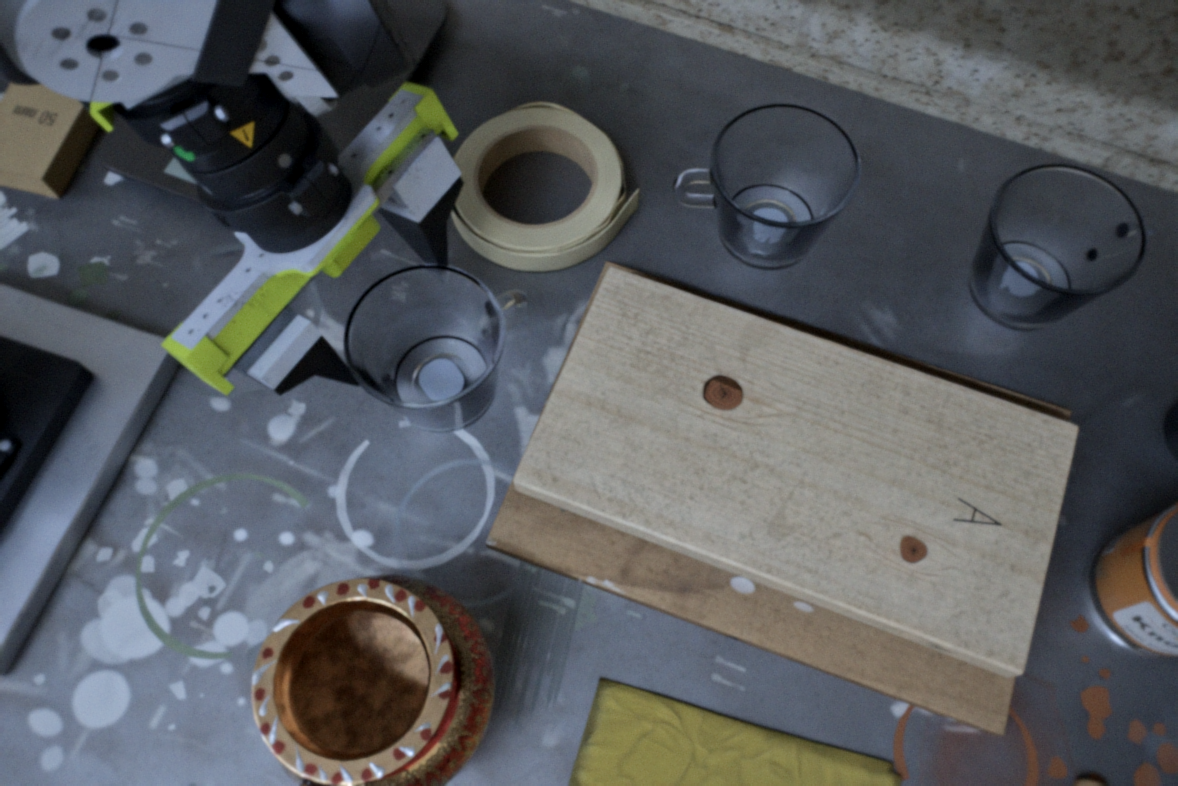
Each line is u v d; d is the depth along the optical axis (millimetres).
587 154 641
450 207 535
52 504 557
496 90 691
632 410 540
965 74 642
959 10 599
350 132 655
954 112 675
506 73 697
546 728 528
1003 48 611
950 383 546
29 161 640
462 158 639
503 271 635
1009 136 675
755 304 626
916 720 530
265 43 366
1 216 652
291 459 587
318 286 631
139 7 332
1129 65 587
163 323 621
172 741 526
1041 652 543
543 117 651
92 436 573
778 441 533
